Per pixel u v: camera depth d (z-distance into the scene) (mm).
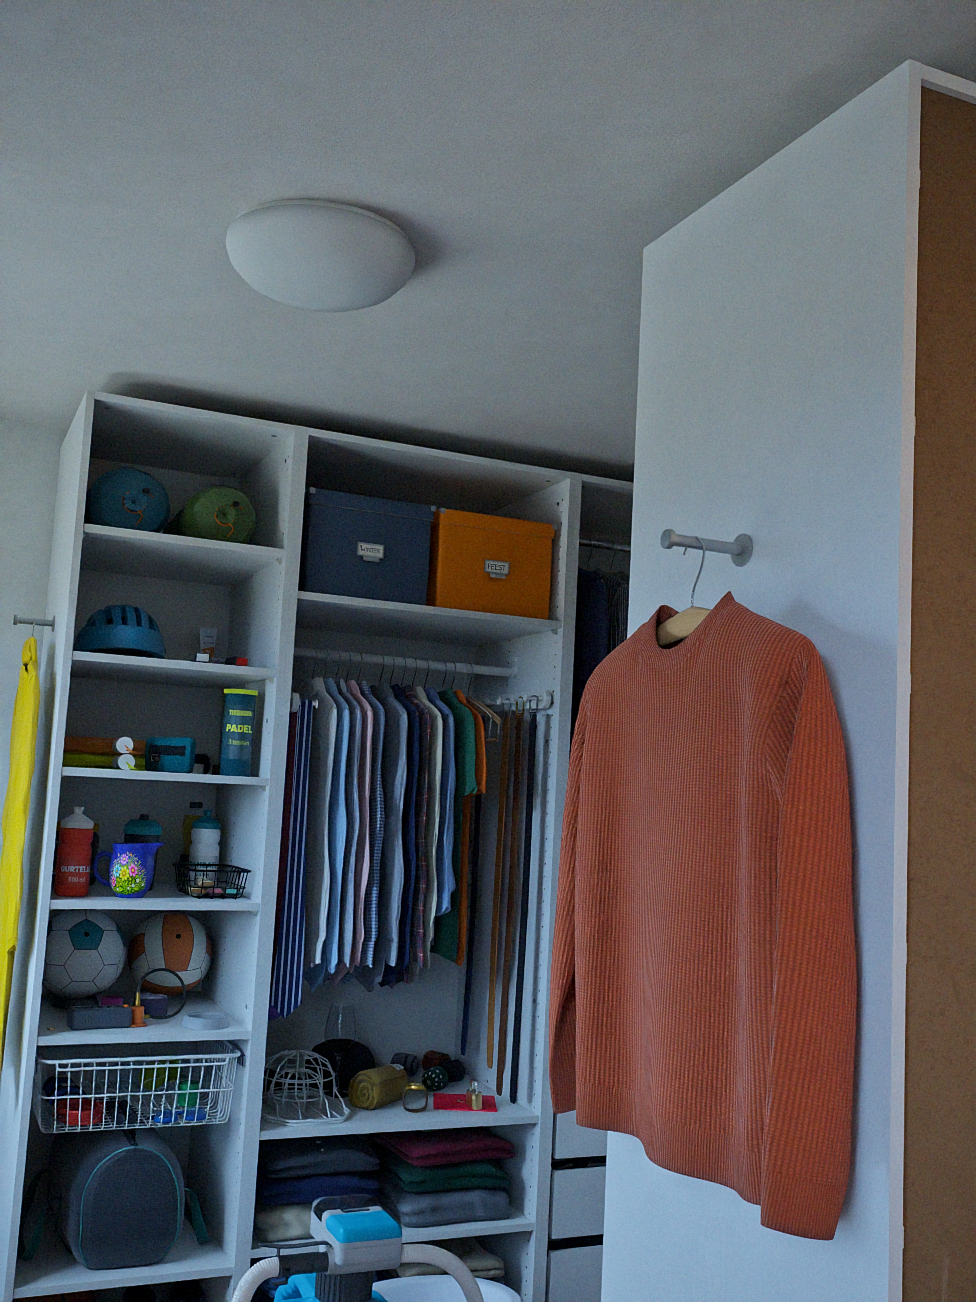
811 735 1362
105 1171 2775
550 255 2155
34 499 3362
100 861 3332
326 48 1589
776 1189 1285
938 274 1461
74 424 3068
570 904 1758
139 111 1763
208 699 3479
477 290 2321
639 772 1646
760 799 1392
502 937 3463
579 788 1771
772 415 1628
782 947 1317
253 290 2378
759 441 1648
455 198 1967
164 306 2484
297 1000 2981
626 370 2707
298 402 3058
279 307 2456
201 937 3206
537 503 3515
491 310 2412
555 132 1758
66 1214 2815
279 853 3095
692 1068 1466
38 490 3367
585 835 1714
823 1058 1304
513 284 2285
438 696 3352
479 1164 3146
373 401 3018
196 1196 3234
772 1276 1473
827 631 1488
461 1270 2052
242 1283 1914
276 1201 2928
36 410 3248
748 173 1843
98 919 3091
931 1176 1354
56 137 1848
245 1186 2863
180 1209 2843
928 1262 1343
